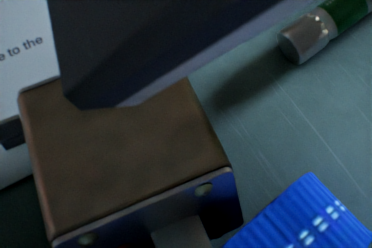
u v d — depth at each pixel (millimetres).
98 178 138
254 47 199
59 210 133
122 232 136
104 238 135
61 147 144
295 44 186
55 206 134
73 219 131
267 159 184
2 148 181
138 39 51
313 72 197
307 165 184
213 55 56
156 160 139
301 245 146
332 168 184
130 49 53
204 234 141
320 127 189
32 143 146
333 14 191
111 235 135
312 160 185
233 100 191
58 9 69
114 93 64
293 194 152
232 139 186
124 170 138
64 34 68
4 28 196
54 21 71
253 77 195
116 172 138
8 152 180
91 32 60
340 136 188
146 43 51
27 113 152
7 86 188
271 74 196
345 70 197
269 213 149
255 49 199
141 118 148
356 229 154
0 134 166
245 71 196
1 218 174
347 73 197
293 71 196
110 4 55
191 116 147
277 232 147
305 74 196
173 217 141
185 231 141
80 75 64
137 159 140
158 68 57
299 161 185
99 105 70
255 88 193
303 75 196
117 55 56
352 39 202
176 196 135
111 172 138
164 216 139
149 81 62
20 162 179
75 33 65
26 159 180
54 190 137
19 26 197
